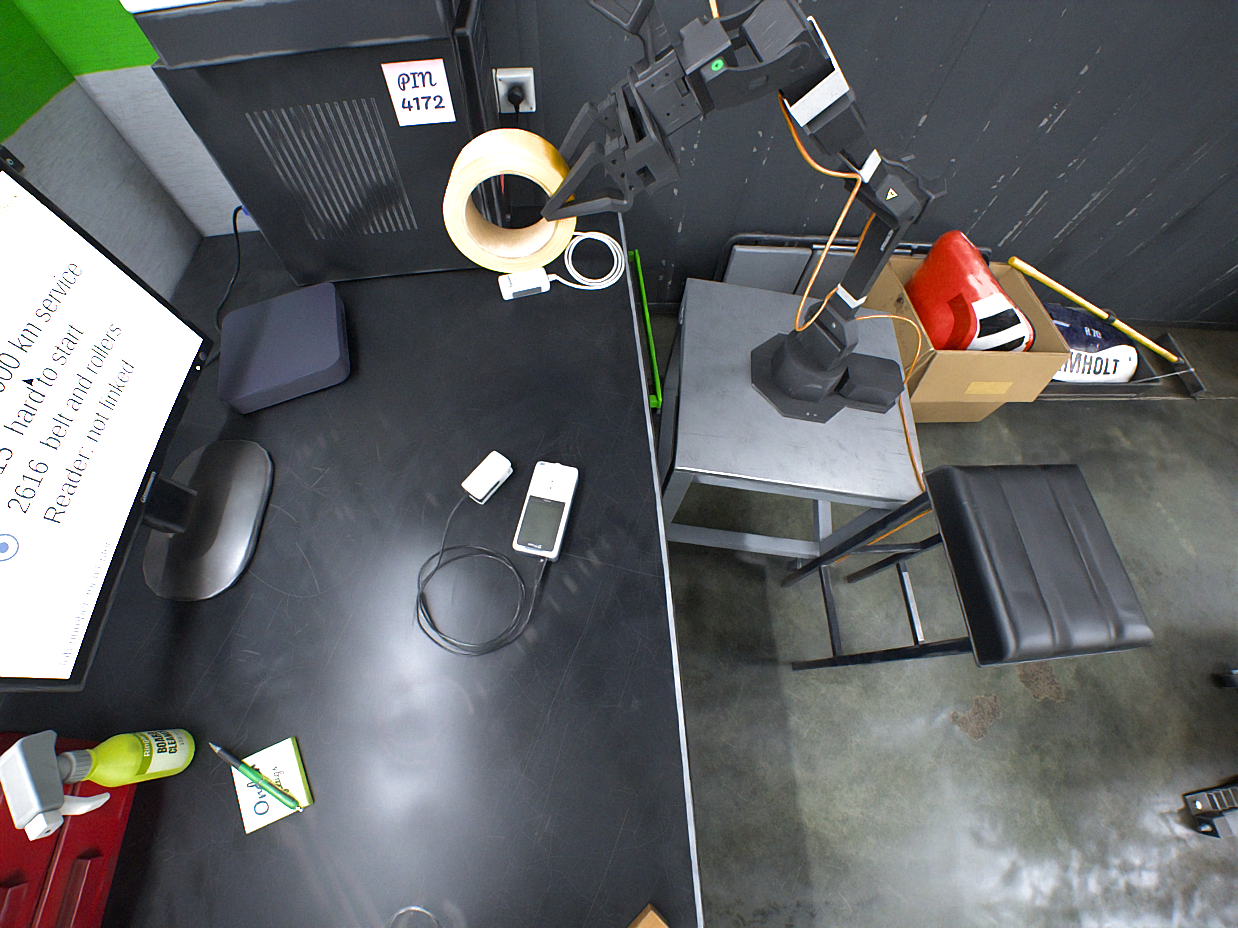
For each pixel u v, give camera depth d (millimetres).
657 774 475
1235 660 1191
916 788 1070
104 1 526
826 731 1135
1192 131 1043
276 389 635
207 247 832
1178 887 950
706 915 960
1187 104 982
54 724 471
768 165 1193
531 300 758
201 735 475
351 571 564
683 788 469
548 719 498
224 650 517
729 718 1152
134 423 478
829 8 852
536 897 423
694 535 1147
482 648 530
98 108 641
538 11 852
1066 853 993
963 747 1109
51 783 317
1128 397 1630
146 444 492
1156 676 1176
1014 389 1283
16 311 362
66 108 591
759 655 1220
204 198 812
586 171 318
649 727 496
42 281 382
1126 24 839
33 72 541
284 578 558
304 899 413
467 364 700
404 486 615
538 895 423
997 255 1464
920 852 1007
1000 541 583
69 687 391
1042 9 830
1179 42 862
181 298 770
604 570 572
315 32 413
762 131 1102
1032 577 564
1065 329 1532
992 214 1317
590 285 772
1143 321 1776
